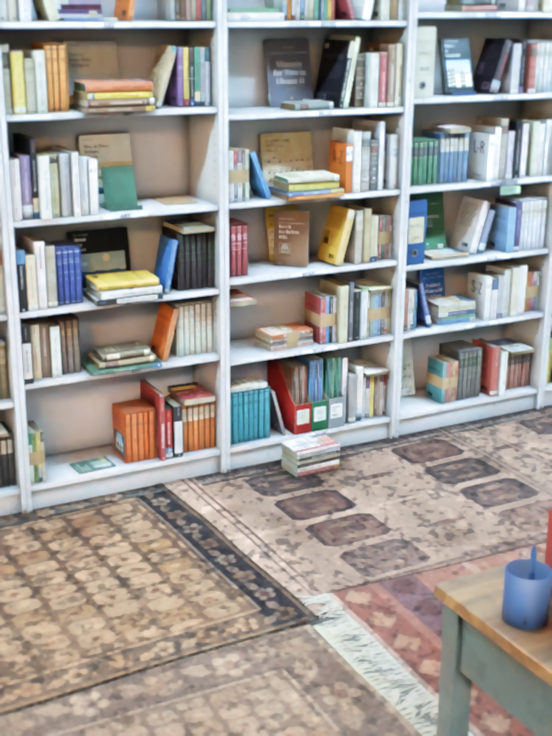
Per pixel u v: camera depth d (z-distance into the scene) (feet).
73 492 13.594
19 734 9.330
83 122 13.206
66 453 14.250
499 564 12.156
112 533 12.819
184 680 10.072
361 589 11.614
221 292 13.696
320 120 14.687
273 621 11.032
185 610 11.221
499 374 16.342
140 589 11.612
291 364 14.827
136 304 14.186
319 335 14.729
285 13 13.208
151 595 11.497
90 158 12.640
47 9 11.827
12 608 11.242
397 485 14.135
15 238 13.213
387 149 14.462
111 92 12.319
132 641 10.678
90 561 12.180
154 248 14.086
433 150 14.837
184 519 13.175
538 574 6.420
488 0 14.496
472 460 14.921
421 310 15.465
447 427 16.067
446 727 6.975
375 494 13.873
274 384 15.210
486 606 6.528
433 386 16.172
